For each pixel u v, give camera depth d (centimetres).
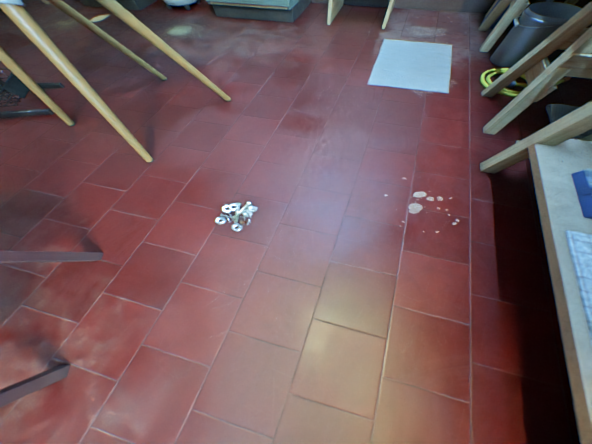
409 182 67.3
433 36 113.0
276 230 60.3
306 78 96.8
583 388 29.6
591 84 89.6
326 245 57.8
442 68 97.7
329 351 46.1
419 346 46.1
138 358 46.3
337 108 85.9
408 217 61.3
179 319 49.8
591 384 29.6
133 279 54.6
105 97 93.4
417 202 63.7
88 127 83.9
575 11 80.7
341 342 46.8
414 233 58.9
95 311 51.1
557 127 47.5
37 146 79.3
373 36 114.6
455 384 42.9
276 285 53.0
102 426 41.1
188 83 97.1
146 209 64.8
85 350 47.2
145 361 46.0
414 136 77.2
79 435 40.5
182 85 96.4
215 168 72.0
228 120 83.9
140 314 50.5
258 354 46.1
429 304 50.1
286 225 61.0
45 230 62.1
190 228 61.3
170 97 92.2
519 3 87.5
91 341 48.1
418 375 43.7
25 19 39.8
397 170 69.8
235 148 76.4
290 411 41.5
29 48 117.3
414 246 57.1
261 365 45.2
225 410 41.8
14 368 45.9
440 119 81.3
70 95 94.7
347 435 39.6
